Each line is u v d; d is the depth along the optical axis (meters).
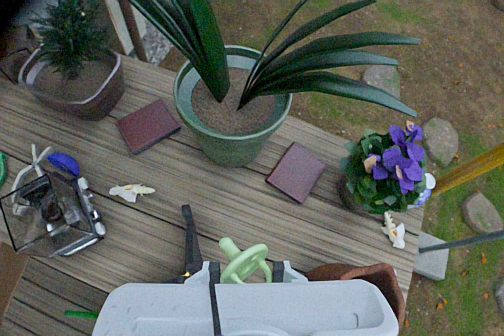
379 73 2.129
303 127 0.569
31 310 0.991
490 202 2.027
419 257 1.708
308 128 0.571
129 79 0.520
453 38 2.598
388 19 2.435
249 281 0.469
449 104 2.279
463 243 1.355
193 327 0.162
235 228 0.488
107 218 0.446
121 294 0.178
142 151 0.489
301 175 0.525
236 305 0.181
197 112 0.384
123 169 0.473
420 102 2.201
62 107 0.434
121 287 0.185
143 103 0.513
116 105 0.501
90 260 0.423
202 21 0.273
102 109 0.461
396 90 2.117
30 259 1.042
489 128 2.311
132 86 0.518
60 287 1.045
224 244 0.254
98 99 0.430
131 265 0.436
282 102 0.412
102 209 0.448
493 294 1.871
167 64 1.819
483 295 1.850
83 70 0.452
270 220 0.504
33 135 0.451
